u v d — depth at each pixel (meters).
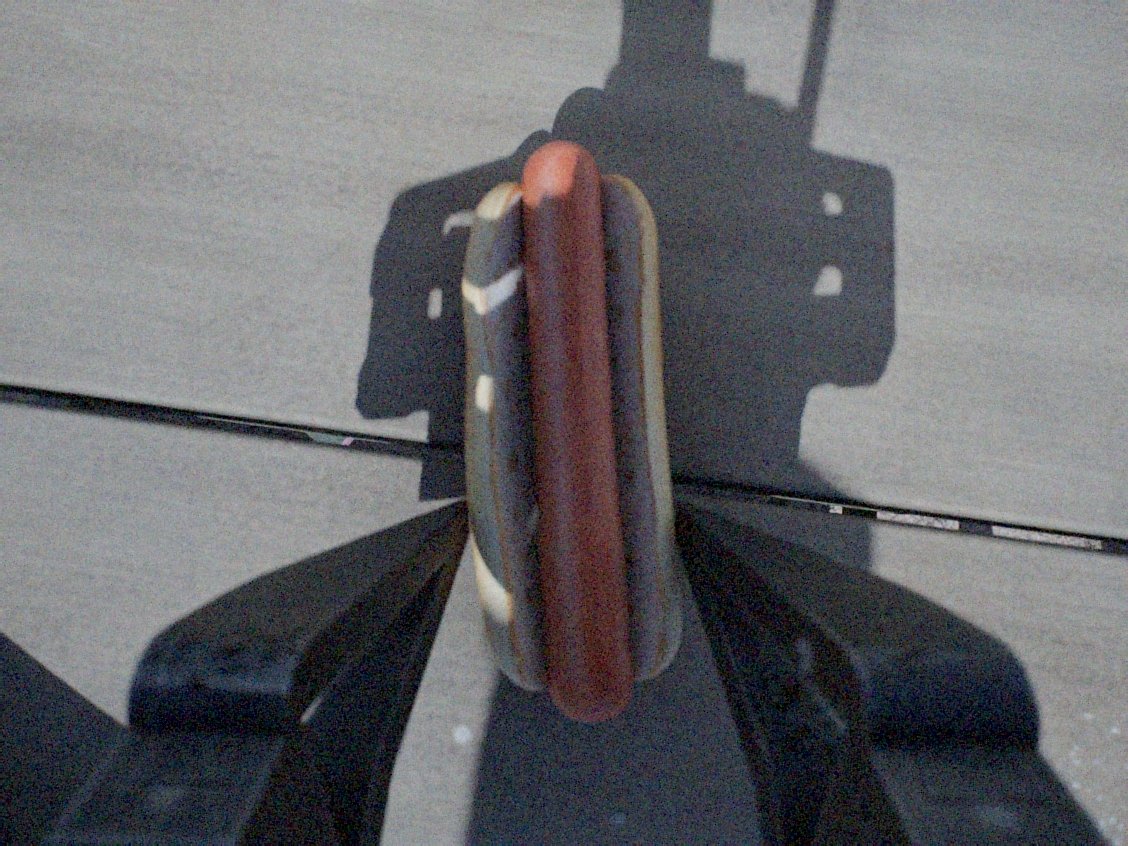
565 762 0.151
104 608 0.152
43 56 0.172
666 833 0.150
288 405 0.161
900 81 0.182
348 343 0.164
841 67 0.182
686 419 0.165
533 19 0.180
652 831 0.150
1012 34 0.186
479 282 0.134
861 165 0.178
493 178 0.173
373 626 0.091
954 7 0.187
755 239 0.173
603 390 0.131
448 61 0.177
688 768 0.152
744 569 0.099
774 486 0.164
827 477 0.164
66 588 0.152
